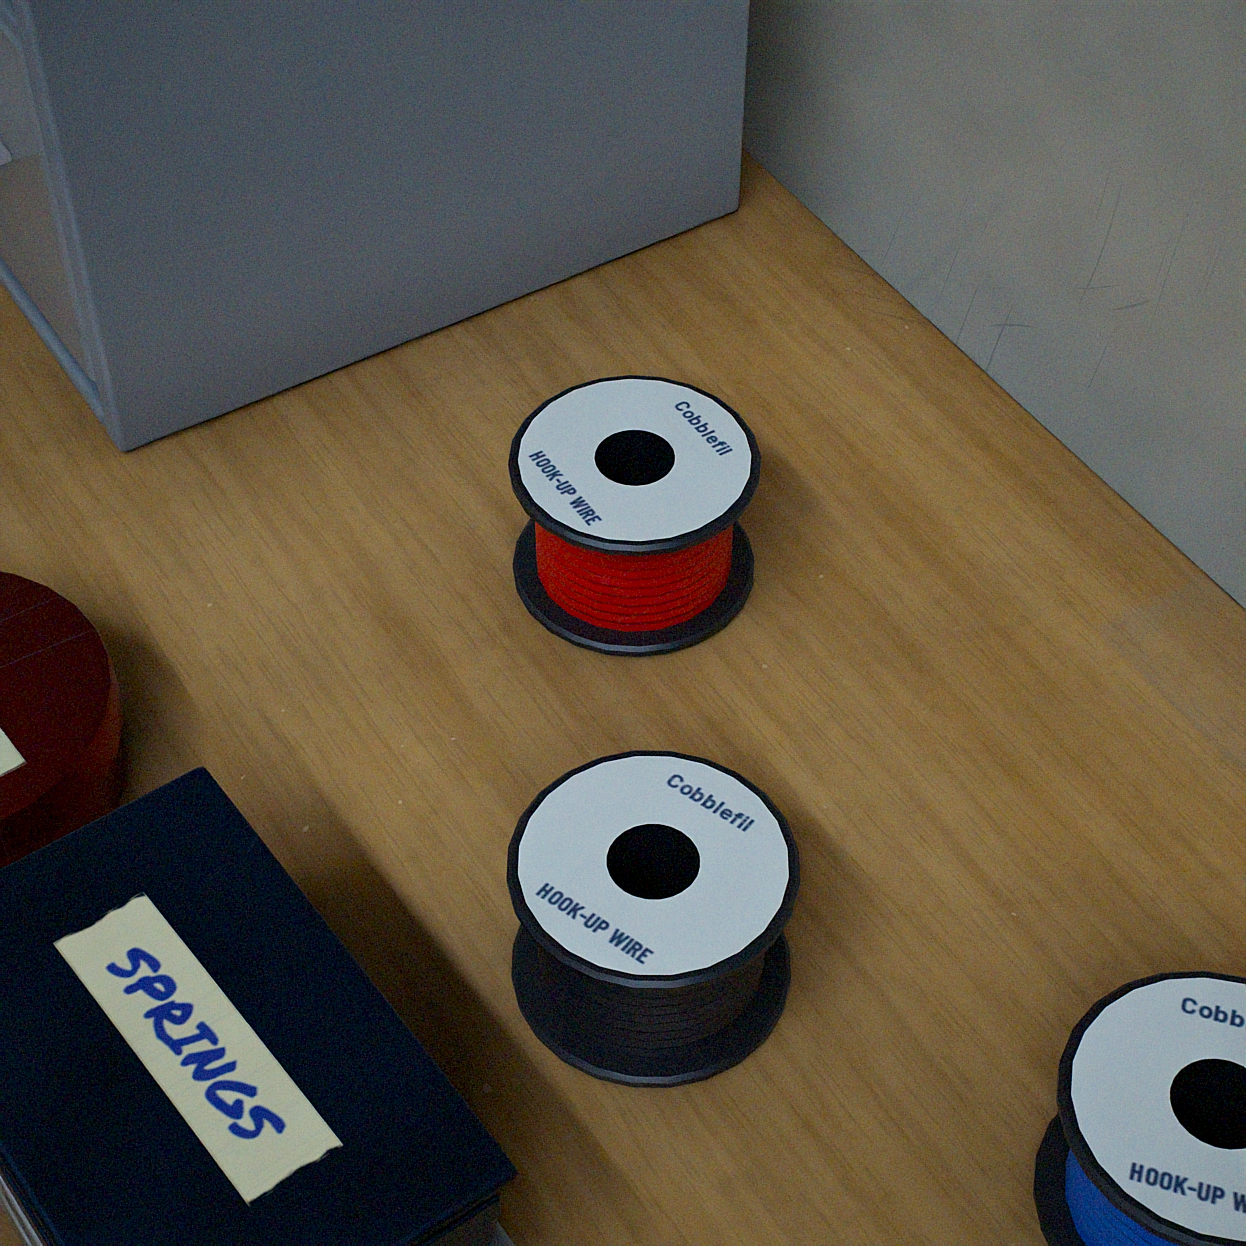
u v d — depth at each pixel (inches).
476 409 20.88
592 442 18.78
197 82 18.38
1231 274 19.15
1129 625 19.18
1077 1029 15.18
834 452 20.52
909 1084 16.36
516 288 21.68
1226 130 18.54
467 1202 13.86
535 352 21.38
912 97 22.03
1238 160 18.56
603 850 16.11
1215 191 18.92
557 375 21.18
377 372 21.20
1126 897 17.40
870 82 22.54
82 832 15.62
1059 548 19.76
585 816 16.30
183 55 18.16
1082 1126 14.72
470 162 20.40
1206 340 19.74
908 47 21.78
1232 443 19.98
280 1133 14.14
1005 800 17.99
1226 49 18.20
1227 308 19.35
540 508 18.29
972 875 17.53
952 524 19.94
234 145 18.95
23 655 17.59
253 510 20.04
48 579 19.50
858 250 23.91
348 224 20.11
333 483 20.26
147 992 14.79
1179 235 19.51
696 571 18.71
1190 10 18.37
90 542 19.79
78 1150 14.08
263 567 19.60
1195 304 19.68
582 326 21.62
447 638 19.08
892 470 20.37
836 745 18.35
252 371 20.59
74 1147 14.09
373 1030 14.61
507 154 20.57
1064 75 19.99
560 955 15.55
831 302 21.84
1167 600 19.37
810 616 19.24
